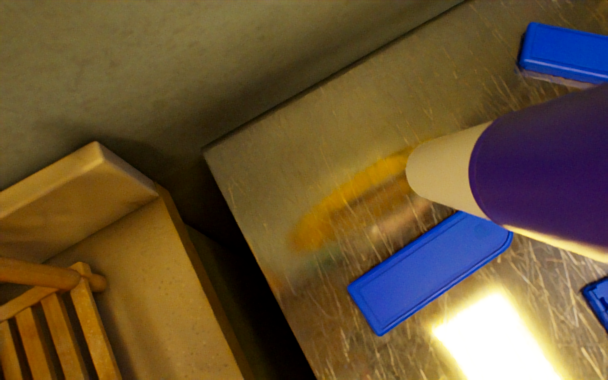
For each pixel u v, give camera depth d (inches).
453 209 10.89
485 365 9.70
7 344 11.40
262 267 10.94
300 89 14.14
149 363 12.19
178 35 9.52
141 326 12.55
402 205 11.06
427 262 10.20
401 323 10.16
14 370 11.17
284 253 10.99
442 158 3.36
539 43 11.72
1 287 13.38
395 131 11.73
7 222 10.75
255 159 11.91
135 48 9.21
